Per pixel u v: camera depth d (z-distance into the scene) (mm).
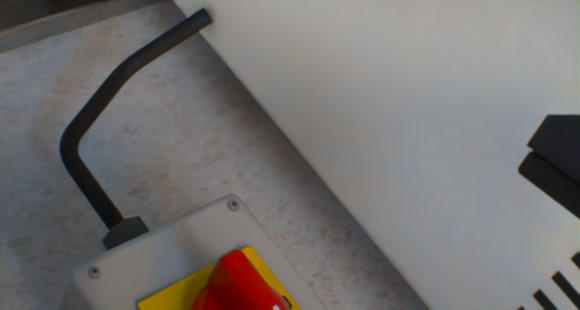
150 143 576
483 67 421
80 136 519
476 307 474
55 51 594
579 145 66
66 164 507
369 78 475
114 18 628
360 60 475
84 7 595
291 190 592
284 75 521
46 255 507
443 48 434
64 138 513
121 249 452
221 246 472
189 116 599
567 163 66
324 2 480
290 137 536
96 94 535
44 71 581
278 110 534
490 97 424
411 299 573
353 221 594
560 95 397
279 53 518
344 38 478
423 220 481
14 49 583
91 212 533
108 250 452
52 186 535
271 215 575
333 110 502
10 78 569
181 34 547
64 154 508
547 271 433
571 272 423
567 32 384
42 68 582
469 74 428
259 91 541
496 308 464
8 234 507
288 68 516
